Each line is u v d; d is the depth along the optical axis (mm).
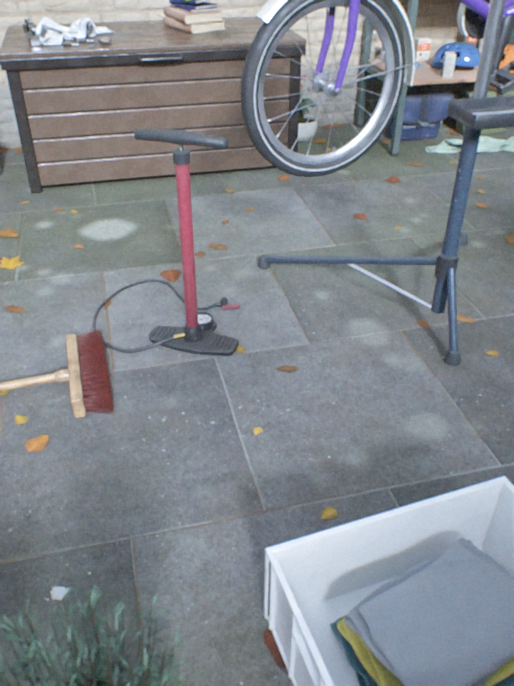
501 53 1760
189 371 1894
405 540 1259
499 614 1109
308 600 1258
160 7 3219
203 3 2969
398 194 2958
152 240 2572
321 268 2397
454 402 1797
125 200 2884
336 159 1906
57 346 1991
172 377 1871
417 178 3117
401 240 2585
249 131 1739
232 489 1531
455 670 1023
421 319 2125
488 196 2948
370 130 1904
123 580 1334
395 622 1091
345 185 3040
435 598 1129
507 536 1287
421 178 3118
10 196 2915
